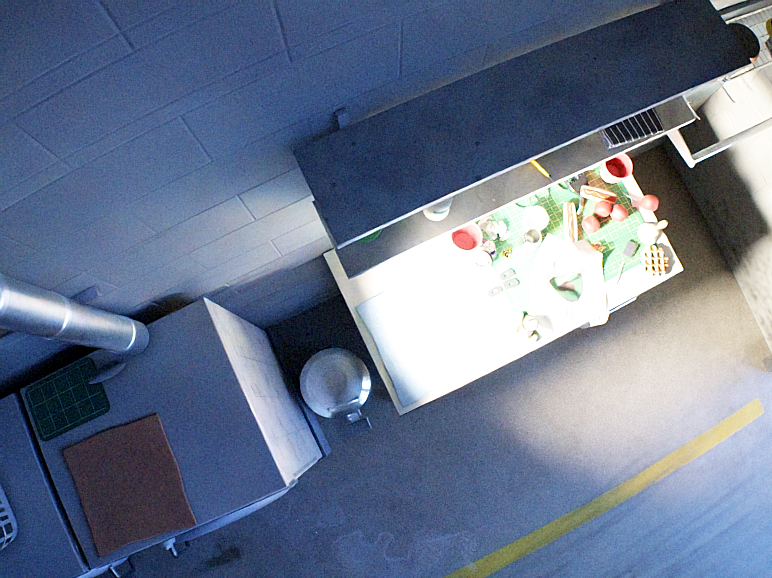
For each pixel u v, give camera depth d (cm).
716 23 131.3
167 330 172.9
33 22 60.3
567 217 211.3
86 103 79.6
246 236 162.6
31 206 95.9
